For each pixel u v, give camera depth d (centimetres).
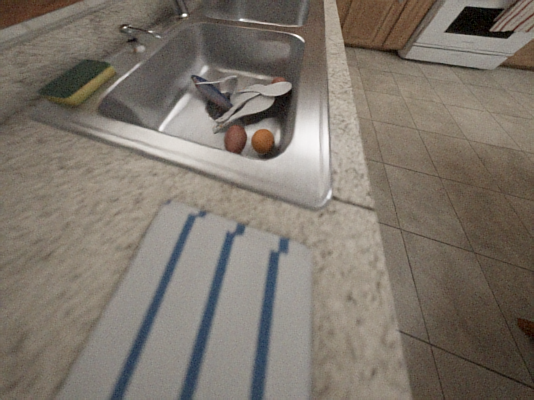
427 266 73.2
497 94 143.0
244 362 12.8
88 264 16.9
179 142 25.8
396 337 13.8
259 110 46.5
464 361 57.5
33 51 31.1
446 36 148.0
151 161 24.1
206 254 16.8
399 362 13.0
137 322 14.1
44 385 12.5
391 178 97.9
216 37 58.3
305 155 24.2
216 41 59.5
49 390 12.4
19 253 17.5
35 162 24.1
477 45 146.4
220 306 14.7
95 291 15.7
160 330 13.9
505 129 119.6
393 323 14.3
